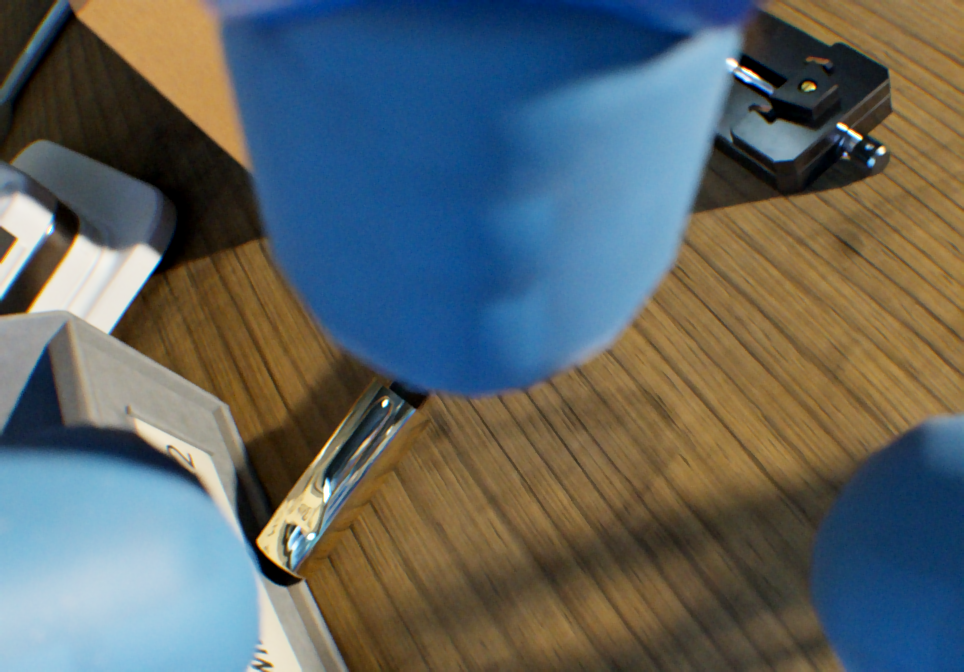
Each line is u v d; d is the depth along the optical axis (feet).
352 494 0.692
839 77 0.659
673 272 0.703
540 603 0.650
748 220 0.695
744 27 0.733
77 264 0.880
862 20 0.725
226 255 0.924
